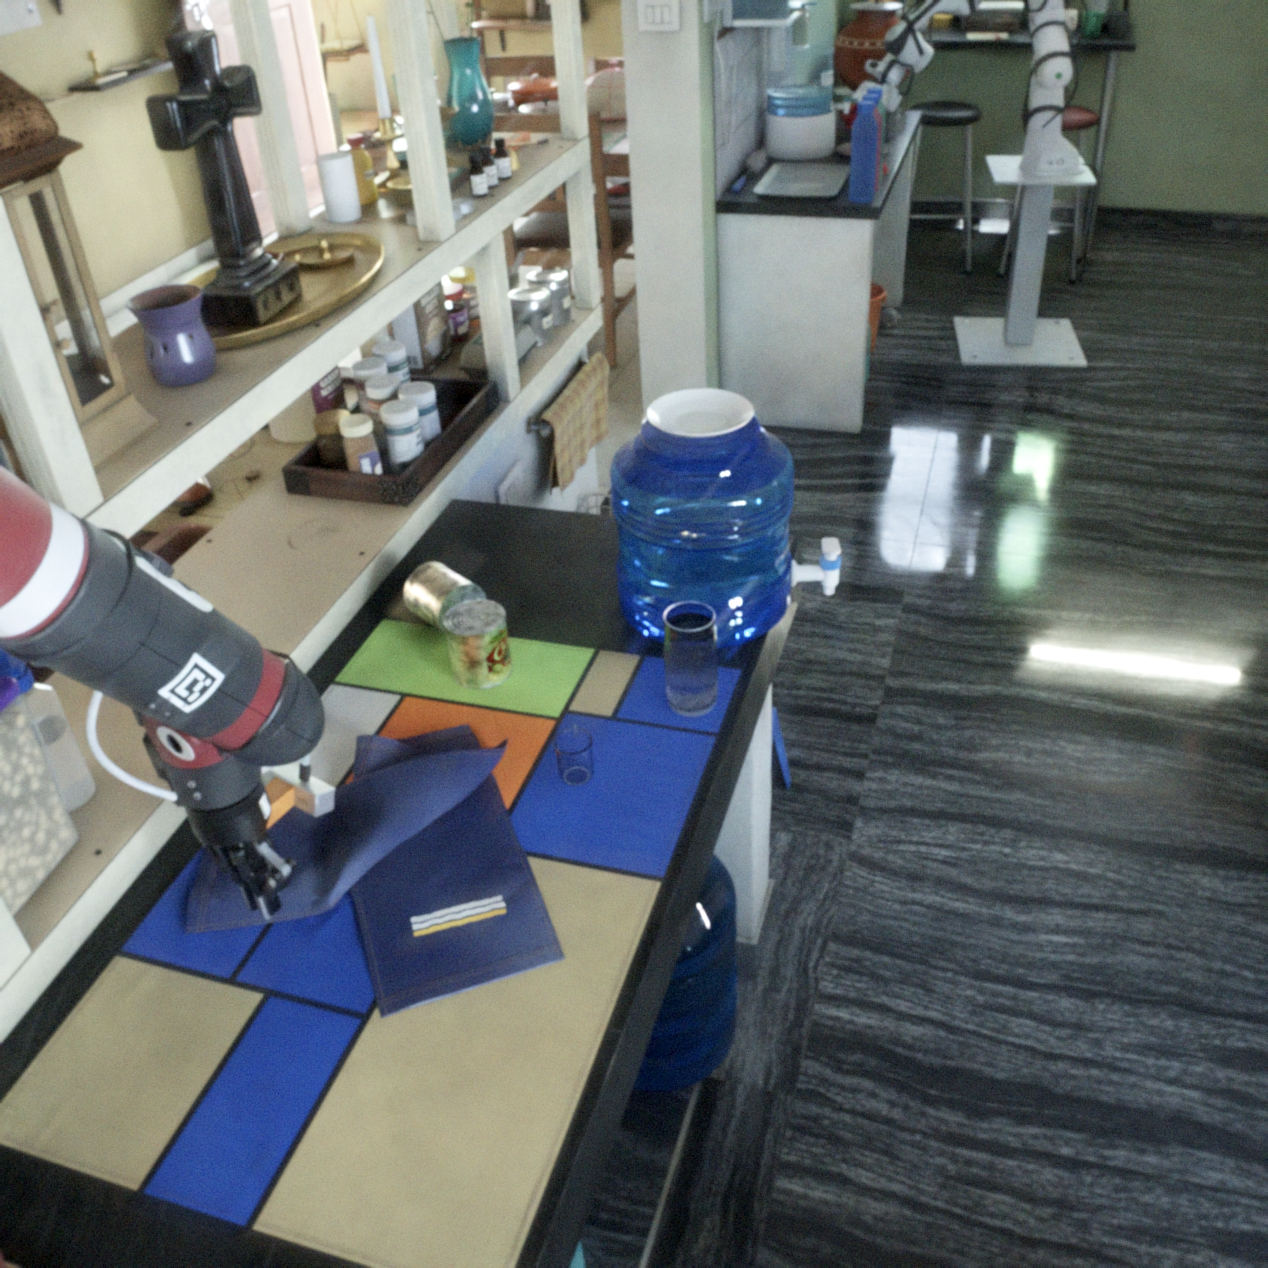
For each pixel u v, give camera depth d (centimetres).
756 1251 174.1
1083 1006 205.9
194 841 135.7
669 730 147.2
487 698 154.3
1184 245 528.3
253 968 120.1
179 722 82.6
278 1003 116.4
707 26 324.5
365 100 852.7
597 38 577.6
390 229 189.9
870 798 251.4
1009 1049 199.8
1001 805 247.5
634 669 157.7
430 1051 111.1
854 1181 182.3
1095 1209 175.9
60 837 126.5
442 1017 114.2
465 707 153.0
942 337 452.4
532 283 241.8
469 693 155.4
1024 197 409.0
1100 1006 205.6
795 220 355.3
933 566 322.8
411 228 189.7
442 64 231.9
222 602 167.5
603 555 181.6
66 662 72.9
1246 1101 188.6
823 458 376.8
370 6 811.2
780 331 377.4
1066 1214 175.6
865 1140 187.9
